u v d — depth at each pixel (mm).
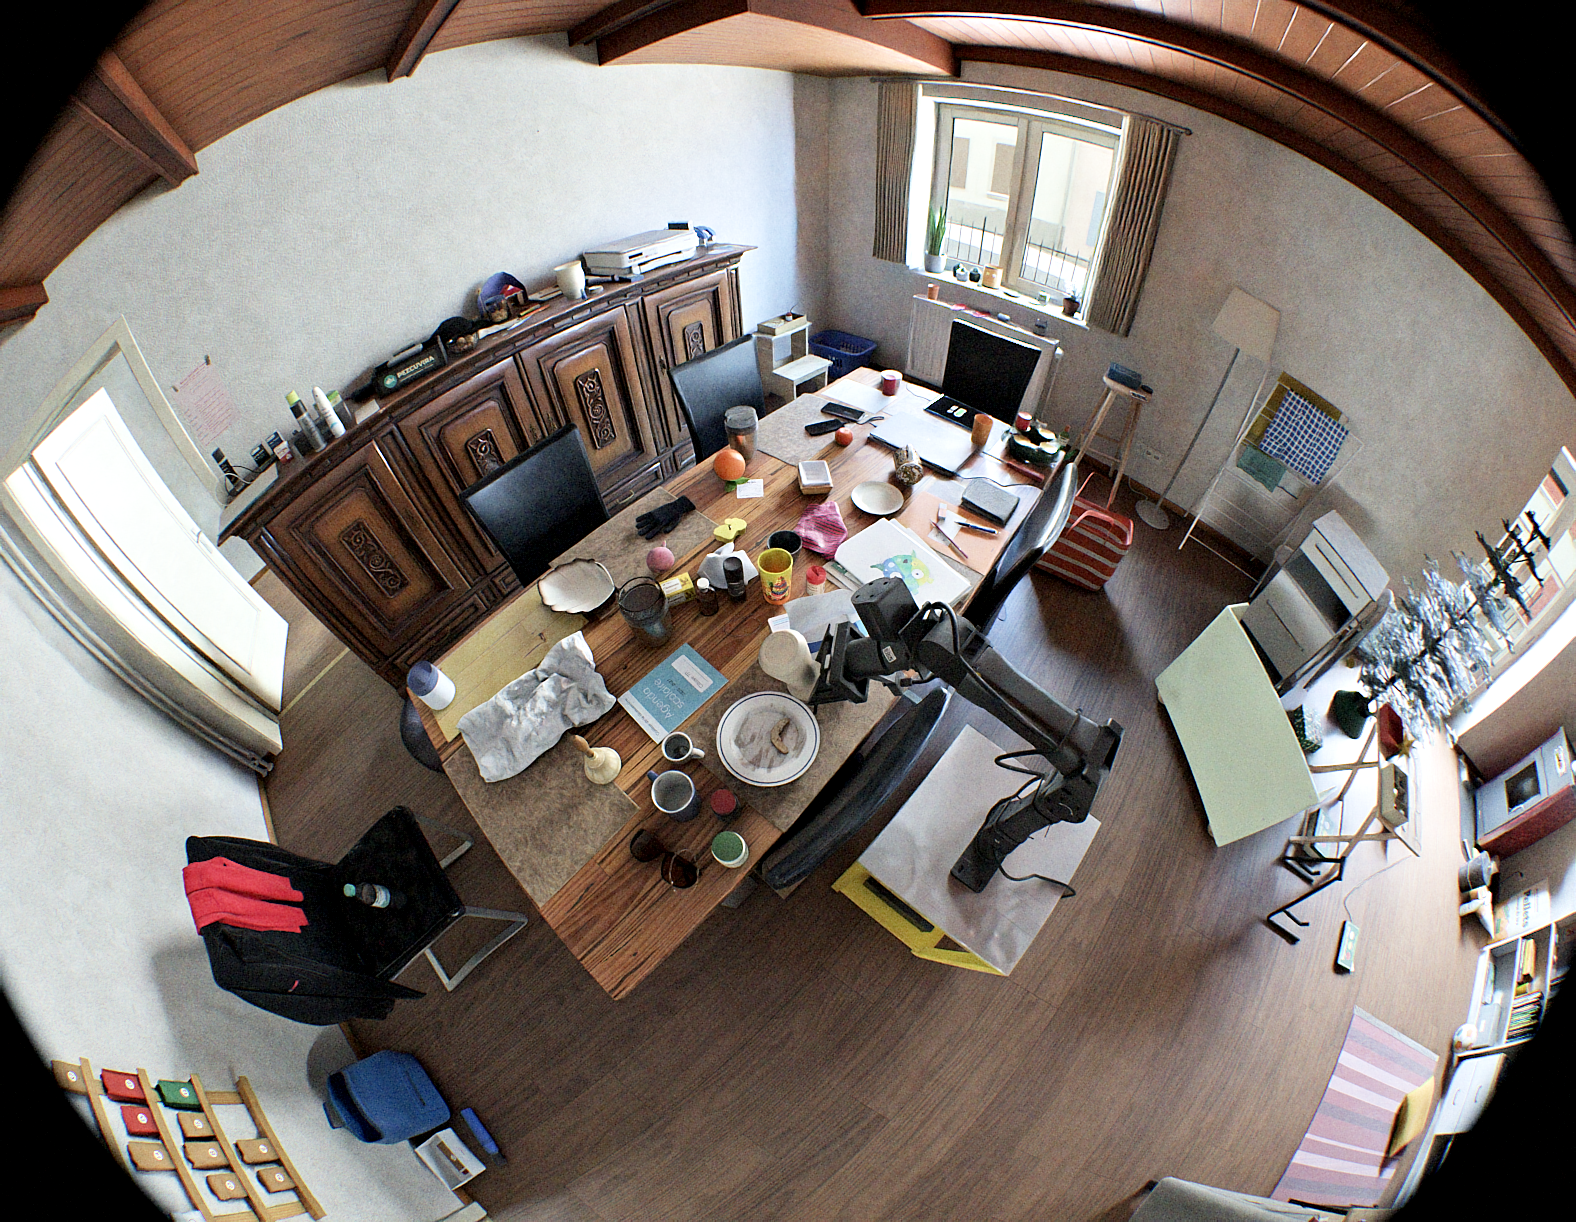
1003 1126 807
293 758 1602
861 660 643
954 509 1376
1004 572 1211
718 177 2055
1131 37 568
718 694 1037
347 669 1949
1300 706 1520
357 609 1470
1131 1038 910
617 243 1777
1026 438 1514
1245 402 1753
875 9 948
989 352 1861
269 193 621
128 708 709
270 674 1781
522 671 1077
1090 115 1321
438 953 1179
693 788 815
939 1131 834
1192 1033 842
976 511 1368
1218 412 1920
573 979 1192
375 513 1385
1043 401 2765
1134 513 2478
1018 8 687
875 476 1483
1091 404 2529
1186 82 782
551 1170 704
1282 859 1142
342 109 618
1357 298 885
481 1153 688
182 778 894
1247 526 2125
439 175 1108
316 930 719
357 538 1359
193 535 1339
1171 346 1919
